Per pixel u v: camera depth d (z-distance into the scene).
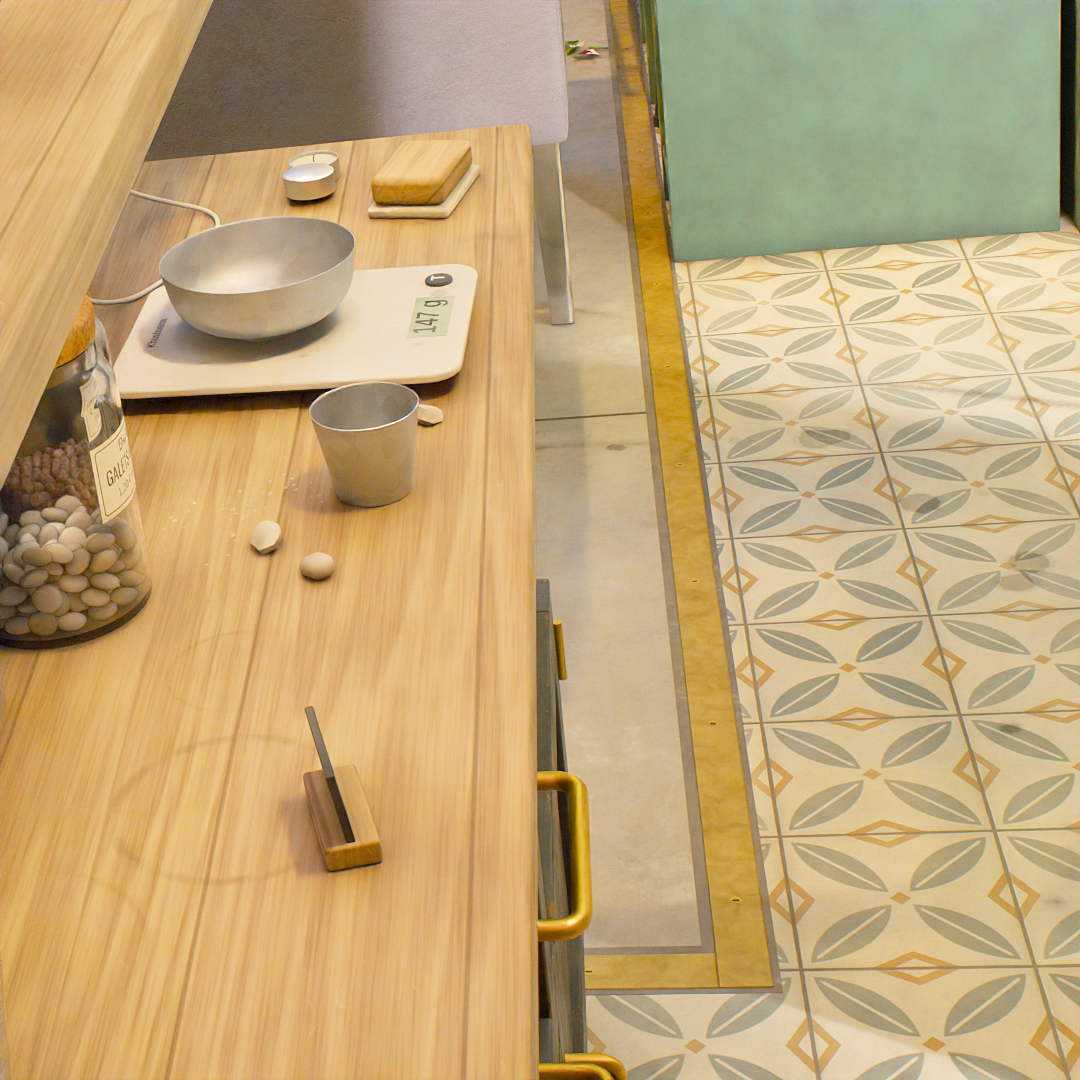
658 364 3.266
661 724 2.471
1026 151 3.412
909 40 3.374
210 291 1.481
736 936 2.141
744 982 2.083
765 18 3.398
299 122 3.355
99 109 0.786
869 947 2.099
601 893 2.233
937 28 3.359
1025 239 3.445
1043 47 3.343
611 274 3.588
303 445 1.330
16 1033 0.903
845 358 3.188
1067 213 3.505
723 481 2.931
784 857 2.235
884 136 3.441
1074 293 3.251
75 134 0.766
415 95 3.311
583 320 3.449
